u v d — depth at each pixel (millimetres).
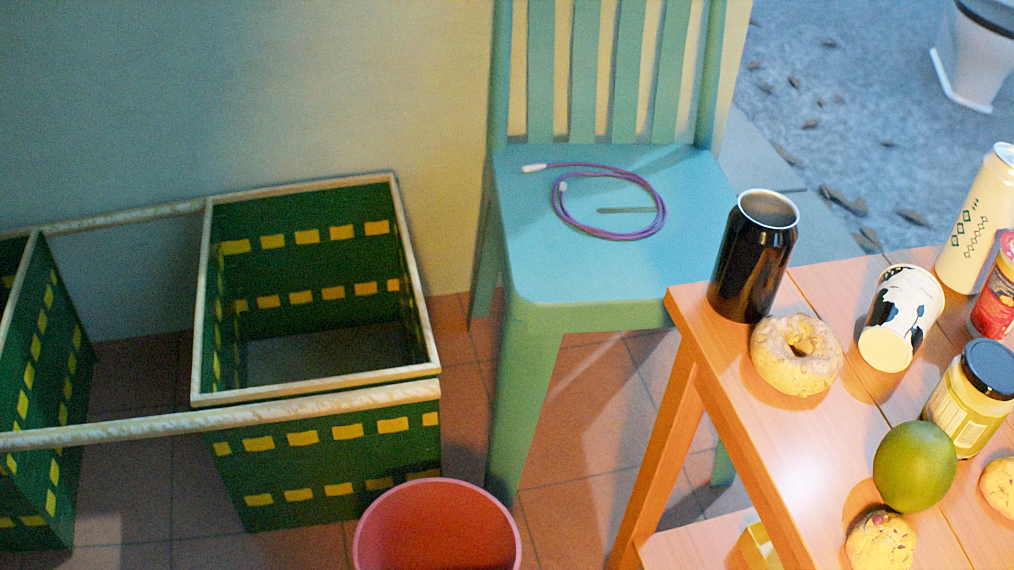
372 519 949
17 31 963
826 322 689
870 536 491
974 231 677
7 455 907
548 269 999
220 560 1106
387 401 944
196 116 1169
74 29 997
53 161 1137
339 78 1197
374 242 1367
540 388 1048
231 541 1134
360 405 937
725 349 659
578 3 1115
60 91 1058
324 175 1319
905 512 512
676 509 1225
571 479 1266
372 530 957
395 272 1429
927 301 625
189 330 1476
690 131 1452
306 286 1397
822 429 593
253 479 1042
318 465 1054
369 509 941
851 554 493
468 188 1419
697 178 1177
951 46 2825
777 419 601
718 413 693
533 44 1142
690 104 1406
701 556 947
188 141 1196
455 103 1286
